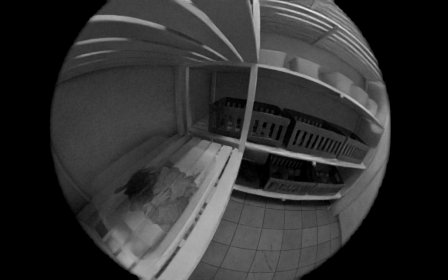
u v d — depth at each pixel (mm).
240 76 725
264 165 881
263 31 498
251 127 494
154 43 117
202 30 96
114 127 225
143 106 331
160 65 343
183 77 460
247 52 187
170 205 153
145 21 50
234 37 117
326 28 139
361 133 322
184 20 66
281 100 684
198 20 70
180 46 157
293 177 657
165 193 161
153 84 347
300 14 165
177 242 118
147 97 339
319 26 166
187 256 89
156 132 428
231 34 107
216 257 299
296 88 600
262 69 387
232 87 783
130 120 286
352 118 406
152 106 376
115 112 220
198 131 601
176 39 118
